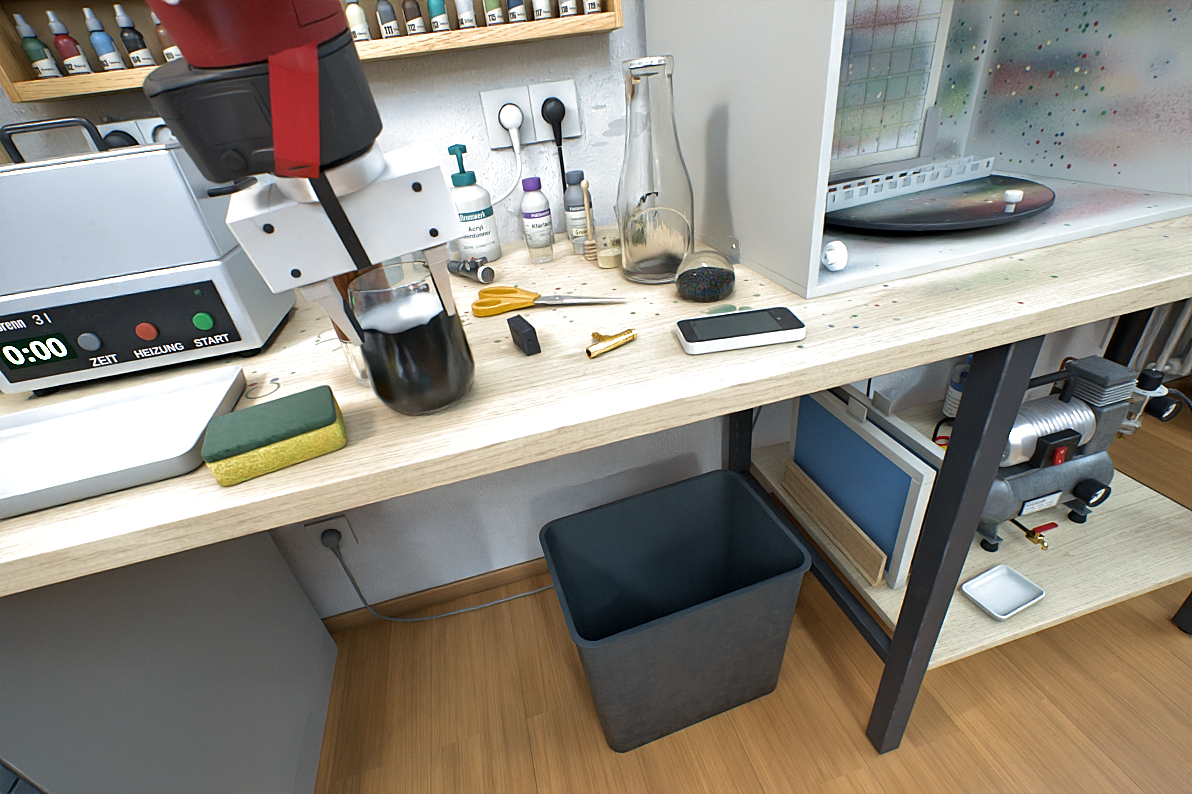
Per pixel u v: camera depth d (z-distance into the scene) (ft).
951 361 4.652
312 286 1.210
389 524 3.990
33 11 2.245
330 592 4.159
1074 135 2.630
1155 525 3.280
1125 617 3.688
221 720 2.646
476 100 2.821
